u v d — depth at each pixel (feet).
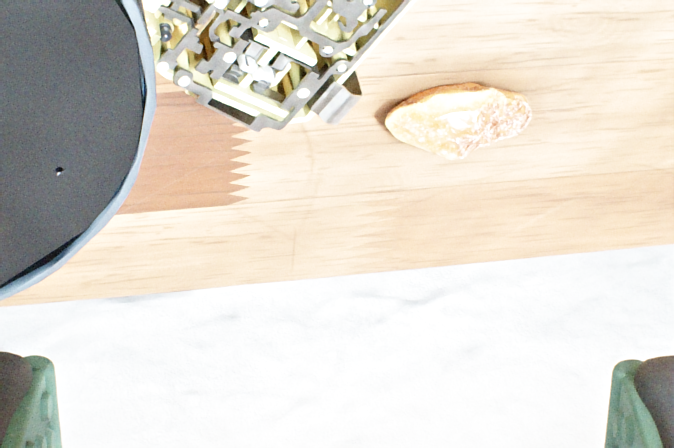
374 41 1.252
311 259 1.567
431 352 1.702
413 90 1.440
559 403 1.668
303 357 1.686
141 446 1.595
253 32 1.237
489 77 1.446
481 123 1.421
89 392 1.638
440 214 1.558
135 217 1.483
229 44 1.236
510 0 1.388
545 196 1.568
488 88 1.423
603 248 1.639
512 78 1.452
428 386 1.669
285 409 1.637
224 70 1.244
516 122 1.431
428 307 1.748
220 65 1.240
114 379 1.651
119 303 1.723
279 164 1.471
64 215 0.788
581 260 1.818
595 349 1.725
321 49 1.248
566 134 1.515
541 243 1.615
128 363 1.667
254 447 1.602
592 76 1.469
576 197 1.578
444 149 1.439
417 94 1.441
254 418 1.627
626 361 0.542
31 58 0.717
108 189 0.782
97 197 0.784
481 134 1.425
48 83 0.729
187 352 1.681
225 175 1.468
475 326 1.733
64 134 0.752
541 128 1.503
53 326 1.695
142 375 1.657
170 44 1.267
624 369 0.537
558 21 1.415
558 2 1.399
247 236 1.528
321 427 1.624
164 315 1.715
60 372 1.653
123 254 1.513
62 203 0.782
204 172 1.460
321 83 1.272
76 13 0.705
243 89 1.272
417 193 1.532
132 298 1.729
